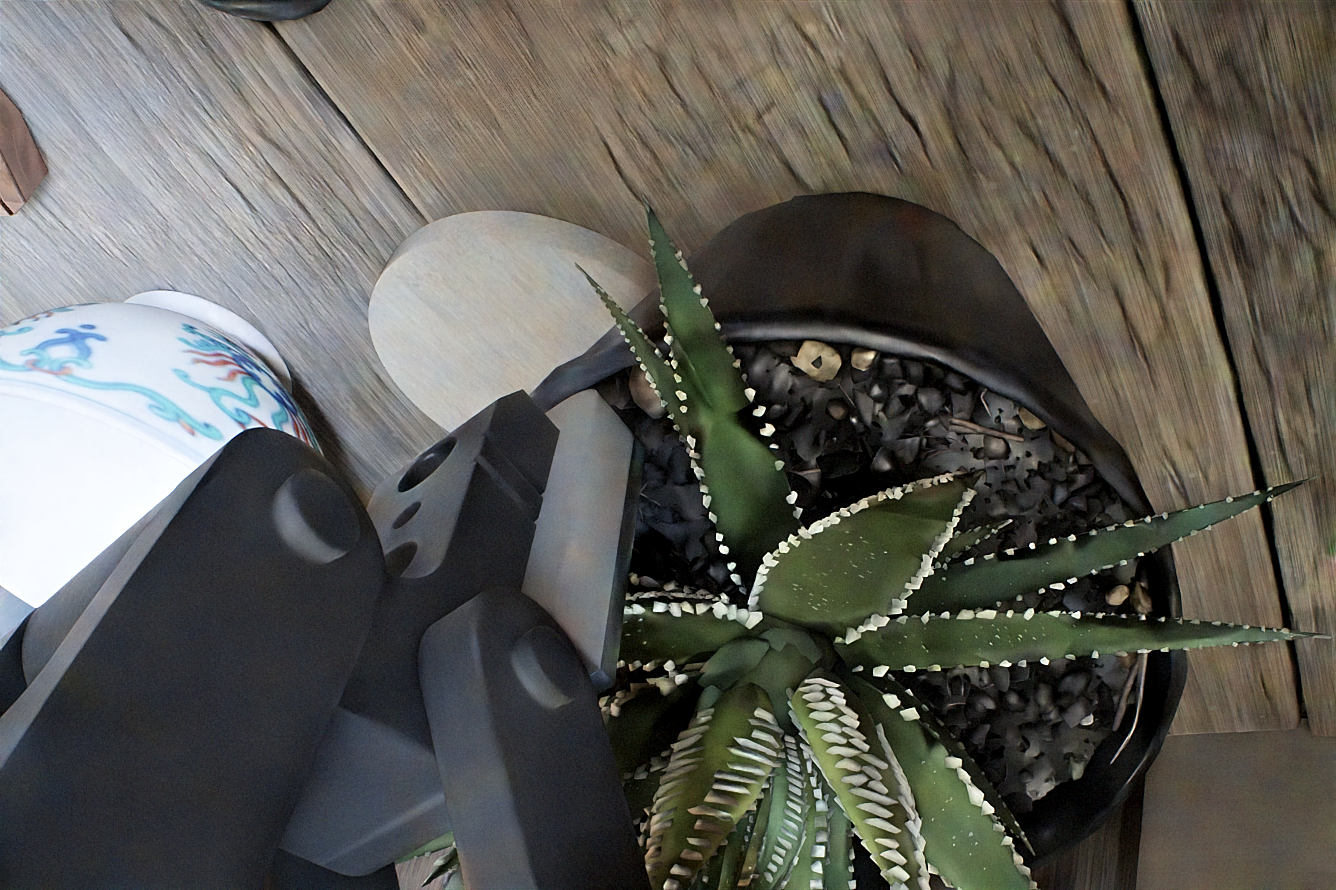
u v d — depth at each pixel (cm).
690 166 25.9
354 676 7.6
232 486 6.6
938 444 15.0
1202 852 125.1
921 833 15.6
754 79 23.8
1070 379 16.2
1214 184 23.2
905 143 24.3
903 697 16.8
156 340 28.5
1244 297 25.3
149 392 27.4
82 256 31.8
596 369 14.0
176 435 27.3
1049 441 14.6
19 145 27.7
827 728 13.5
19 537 35.1
